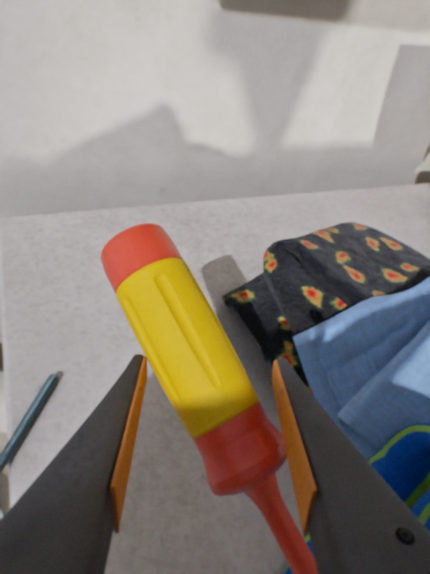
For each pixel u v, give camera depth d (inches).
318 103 18.34
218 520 8.39
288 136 18.96
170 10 13.70
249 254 15.24
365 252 11.84
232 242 15.64
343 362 9.47
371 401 8.54
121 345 11.29
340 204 19.17
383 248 12.18
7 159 15.03
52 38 13.02
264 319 11.16
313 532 3.84
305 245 10.95
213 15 14.29
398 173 23.55
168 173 17.94
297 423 4.65
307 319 10.33
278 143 19.02
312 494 3.80
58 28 12.90
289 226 17.09
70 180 16.48
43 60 13.33
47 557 3.06
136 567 7.59
